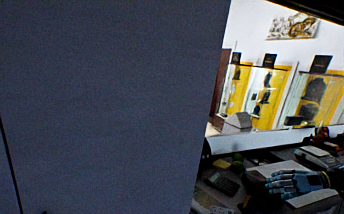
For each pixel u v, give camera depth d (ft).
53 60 1.082
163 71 1.384
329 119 9.543
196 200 2.763
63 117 1.220
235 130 10.404
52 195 1.393
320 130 5.450
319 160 4.102
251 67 13.734
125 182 1.625
